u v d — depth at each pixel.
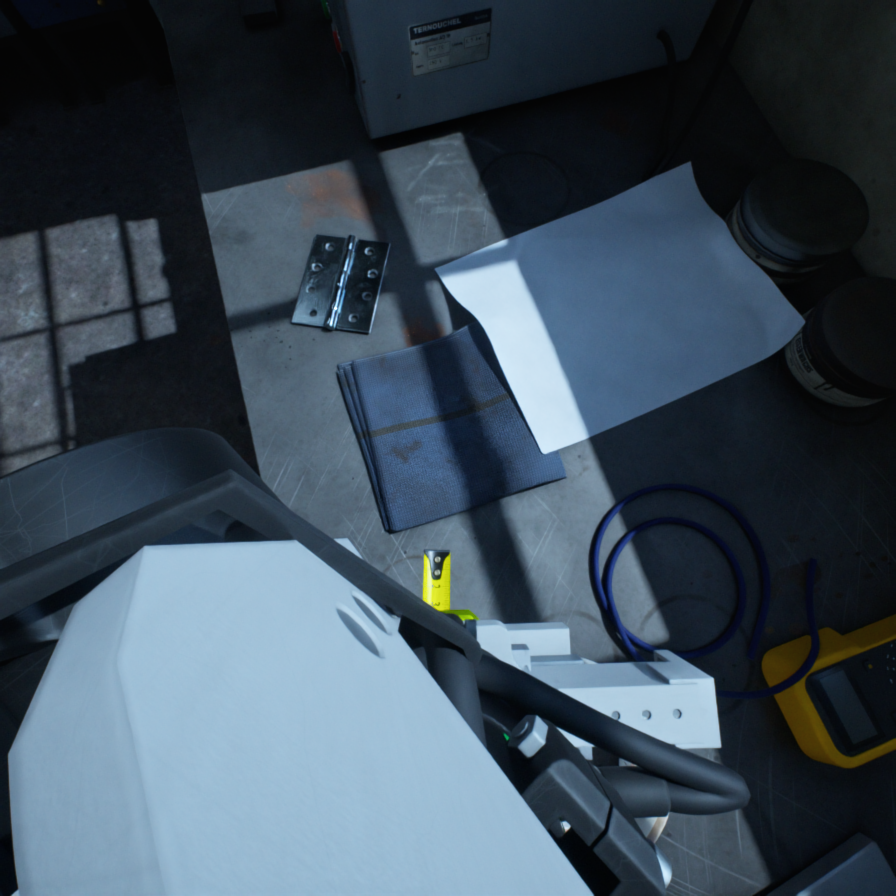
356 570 0.056
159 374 1.404
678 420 0.410
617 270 0.450
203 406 1.375
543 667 0.172
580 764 0.069
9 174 1.609
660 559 0.378
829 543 0.380
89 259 1.515
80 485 0.059
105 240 1.534
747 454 0.401
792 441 0.403
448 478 0.391
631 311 0.438
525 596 0.371
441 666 0.071
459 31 0.404
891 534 0.381
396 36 0.393
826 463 0.398
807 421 0.408
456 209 0.472
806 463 0.398
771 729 0.344
